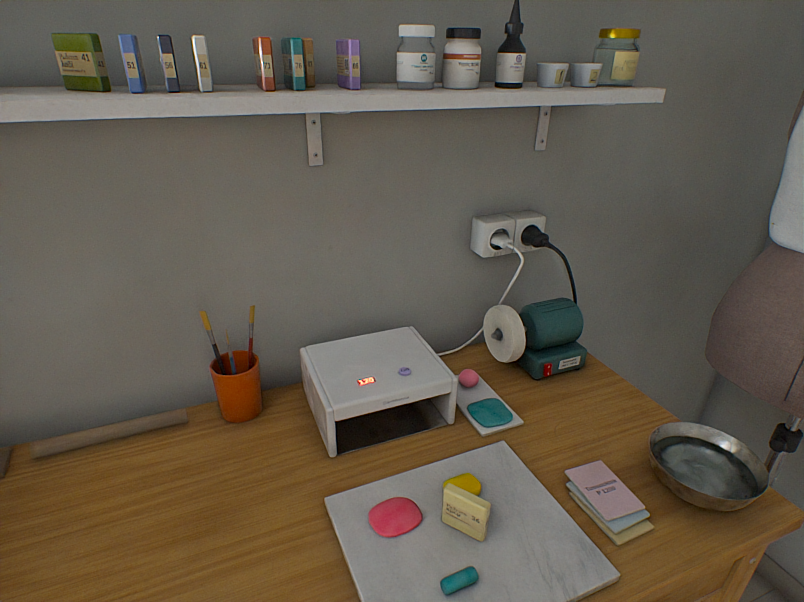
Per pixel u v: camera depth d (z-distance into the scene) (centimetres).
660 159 101.1
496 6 75.0
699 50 93.1
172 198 69.1
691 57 93.1
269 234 76.6
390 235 84.8
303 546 58.8
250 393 75.9
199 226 72.1
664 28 88.1
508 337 84.1
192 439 74.2
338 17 67.4
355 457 71.5
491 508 62.6
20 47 56.3
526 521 61.0
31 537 59.2
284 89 60.5
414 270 89.7
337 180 77.1
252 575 55.5
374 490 64.8
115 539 59.1
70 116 47.0
